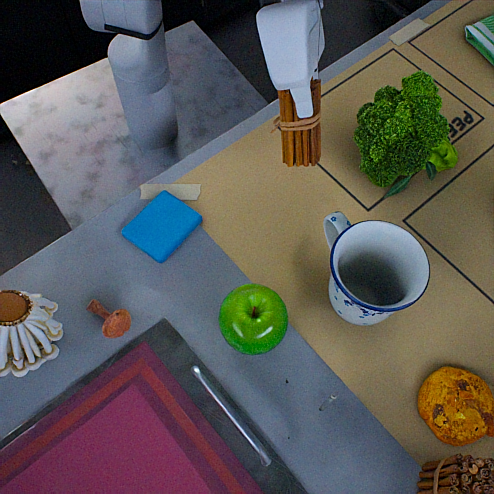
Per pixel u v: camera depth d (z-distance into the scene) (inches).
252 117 29.57
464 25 33.89
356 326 24.05
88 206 34.82
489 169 28.58
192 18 75.88
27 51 61.32
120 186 35.66
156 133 35.70
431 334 24.03
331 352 23.43
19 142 36.98
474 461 17.95
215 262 25.28
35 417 21.48
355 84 31.05
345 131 29.35
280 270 25.19
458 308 24.69
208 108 39.21
